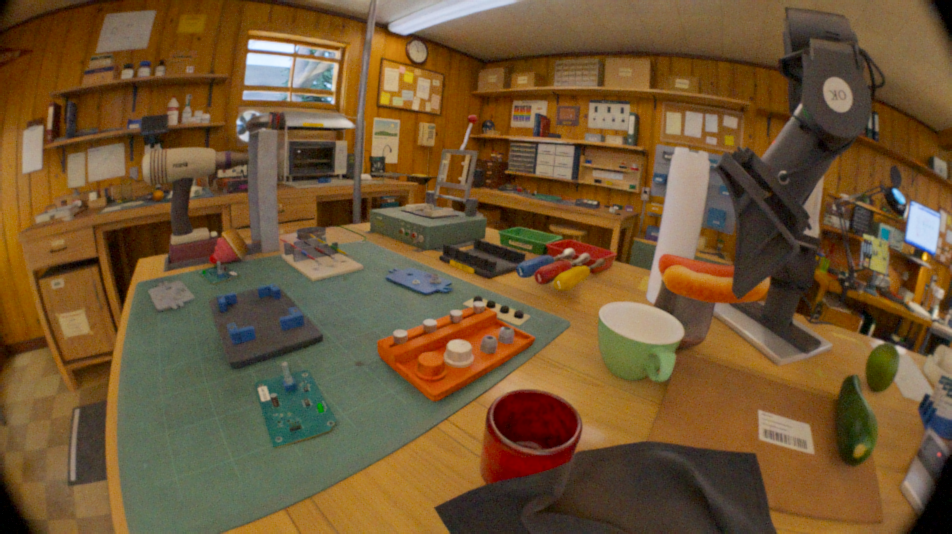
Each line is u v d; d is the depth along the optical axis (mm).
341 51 2255
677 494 151
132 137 1193
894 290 896
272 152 540
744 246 214
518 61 3180
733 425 204
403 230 725
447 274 561
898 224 905
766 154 198
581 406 261
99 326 850
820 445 137
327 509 143
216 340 282
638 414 245
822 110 106
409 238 717
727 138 2005
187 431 159
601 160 2809
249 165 595
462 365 302
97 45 732
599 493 167
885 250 857
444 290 479
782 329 341
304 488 152
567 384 293
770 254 193
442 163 883
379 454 194
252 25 1576
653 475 169
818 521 68
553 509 156
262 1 1543
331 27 2048
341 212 2622
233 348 263
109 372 932
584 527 127
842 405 146
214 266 460
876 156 1011
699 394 257
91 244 775
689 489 150
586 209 2448
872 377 164
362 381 271
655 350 252
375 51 2416
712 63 1933
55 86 554
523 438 213
